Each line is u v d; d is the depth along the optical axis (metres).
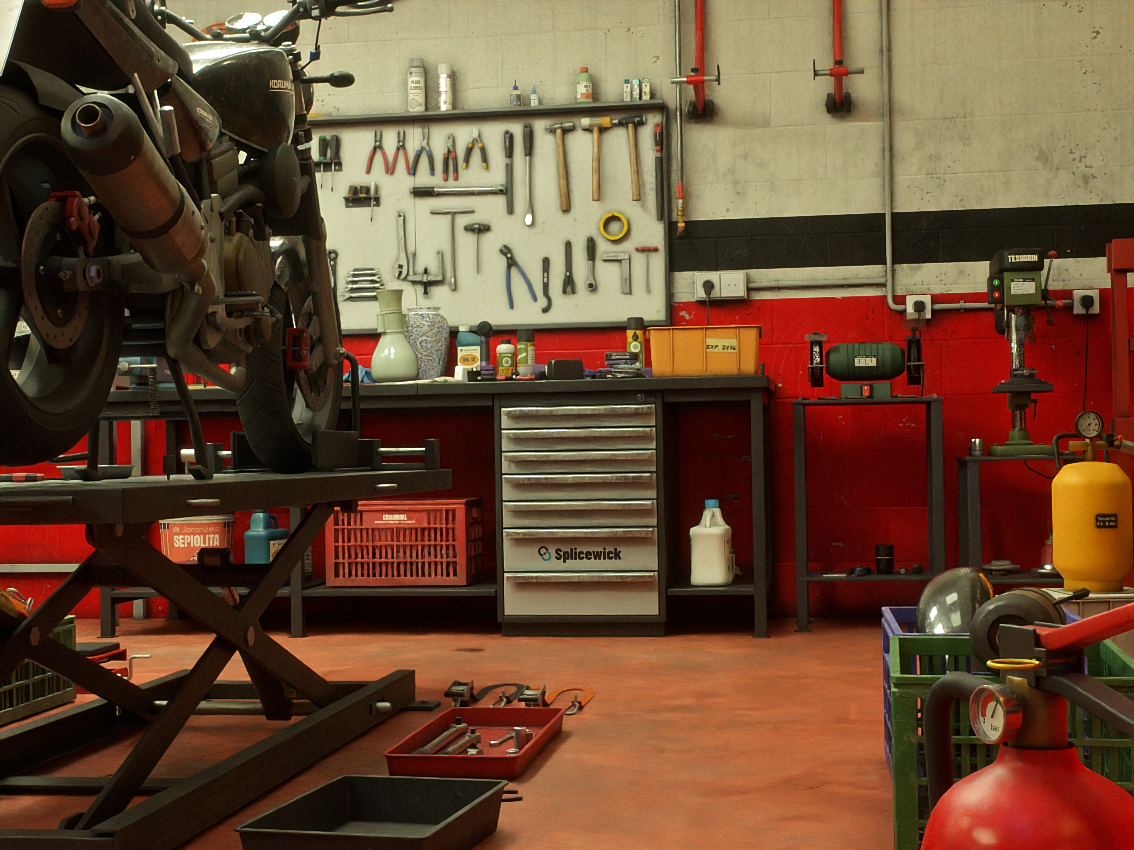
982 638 2.311
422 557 5.902
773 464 6.167
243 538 6.487
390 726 3.833
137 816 2.503
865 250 6.123
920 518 6.081
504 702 4.078
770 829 2.733
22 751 3.383
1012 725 0.965
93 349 2.928
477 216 6.333
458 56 6.374
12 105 2.627
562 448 5.618
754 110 6.194
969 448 5.761
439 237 6.355
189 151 3.225
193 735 3.759
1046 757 0.970
